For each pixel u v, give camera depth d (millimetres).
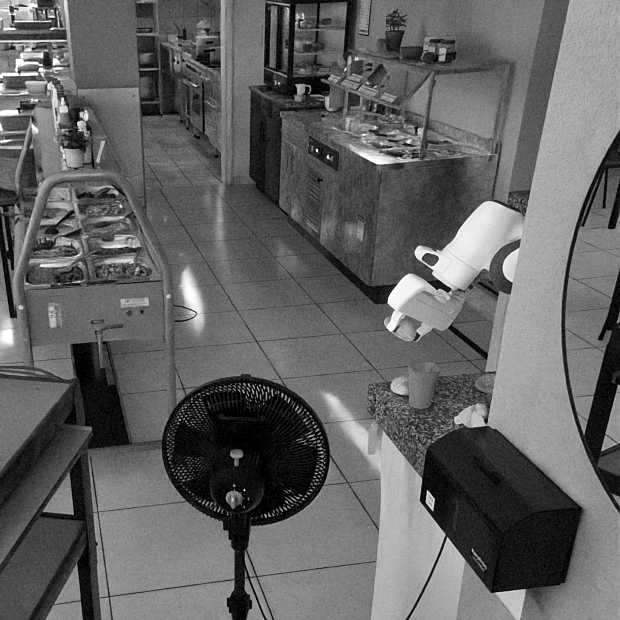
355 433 3832
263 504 1981
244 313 5217
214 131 9137
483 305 5040
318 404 4096
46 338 3279
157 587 2891
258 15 7686
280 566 2981
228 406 1821
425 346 4700
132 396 4211
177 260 6206
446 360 4527
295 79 7058
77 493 2069
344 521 3219
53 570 1916
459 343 4726
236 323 5070
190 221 7165
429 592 1963
